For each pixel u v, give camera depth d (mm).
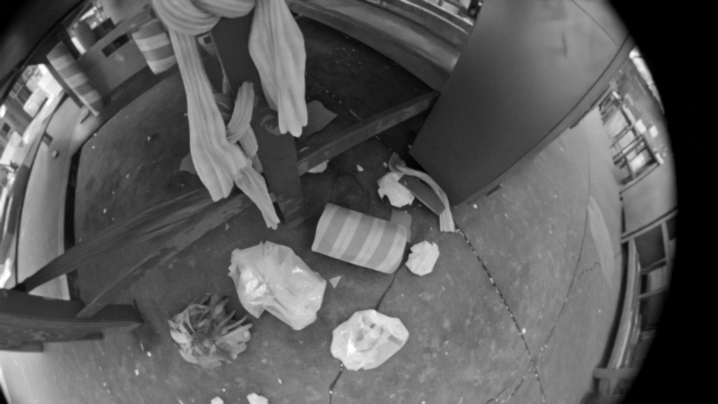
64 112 912
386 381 356
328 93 660
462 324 392
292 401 342
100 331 362
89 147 643
